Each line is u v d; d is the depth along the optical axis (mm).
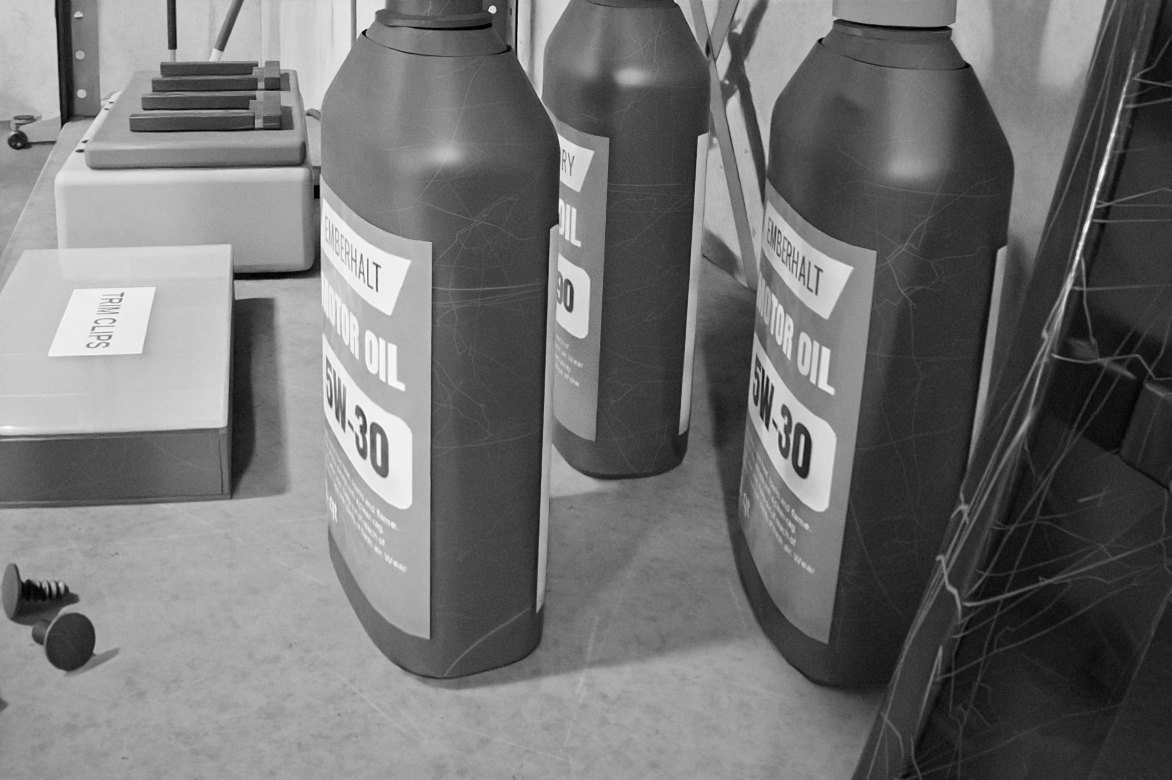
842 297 299
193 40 5784
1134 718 293
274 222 652
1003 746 189
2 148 5041
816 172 310
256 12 5841
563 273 443
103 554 380
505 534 315
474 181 293
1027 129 463
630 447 435
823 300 306
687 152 419
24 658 321
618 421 433
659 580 375
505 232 299
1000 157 289
